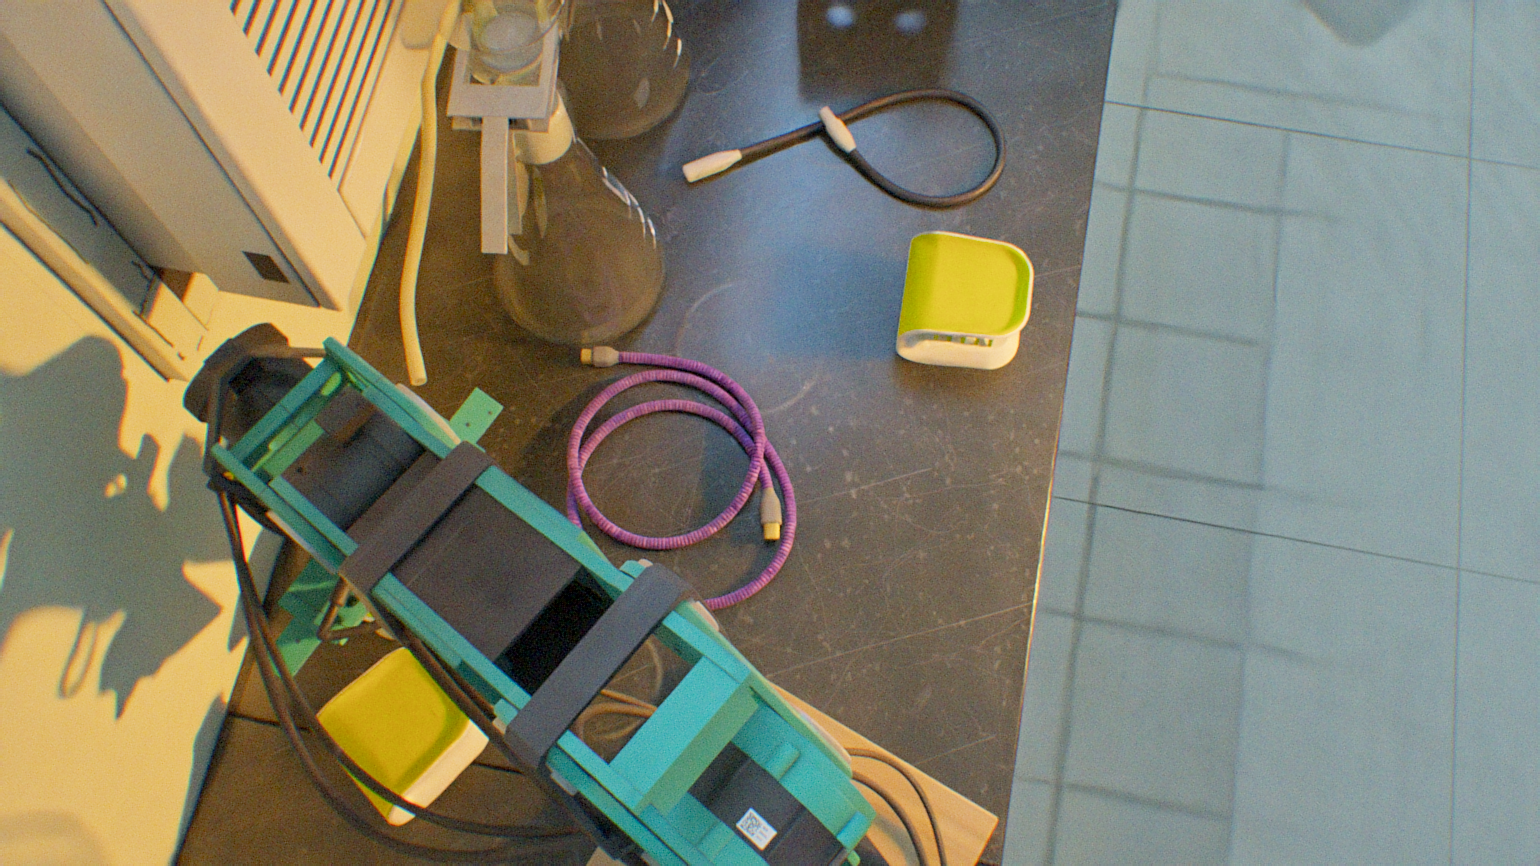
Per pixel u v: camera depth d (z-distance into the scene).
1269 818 1.706
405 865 0.949
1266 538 1.831
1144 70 2.087
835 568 1.019
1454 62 2.085
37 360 0.708
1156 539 1.832
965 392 1.066
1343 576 1.811
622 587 0.546
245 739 0.981
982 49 1.175
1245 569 1.816
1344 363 1.916
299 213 0.693
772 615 1.007
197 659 0.935
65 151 0.663
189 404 0.730
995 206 1.122
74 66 0.576
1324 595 1.803
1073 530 1.838
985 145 1.142
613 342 1.084
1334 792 1.716
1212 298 1.953
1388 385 1.904
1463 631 1.784
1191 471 1.864
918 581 1.015
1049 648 1.783
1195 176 2.022
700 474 1.045
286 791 0.968
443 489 0.614
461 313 1.095
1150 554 1.825
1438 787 1.717
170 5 0.551
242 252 0.717
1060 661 1.777
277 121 0.654
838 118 1.144
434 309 1.096
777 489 1.041
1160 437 1.882
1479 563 1.815
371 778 0.673
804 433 1.056
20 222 0.660
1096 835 1.702
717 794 0.545
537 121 0.823
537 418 1.063
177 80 0.570
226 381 0.699
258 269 0.732
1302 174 2.021
